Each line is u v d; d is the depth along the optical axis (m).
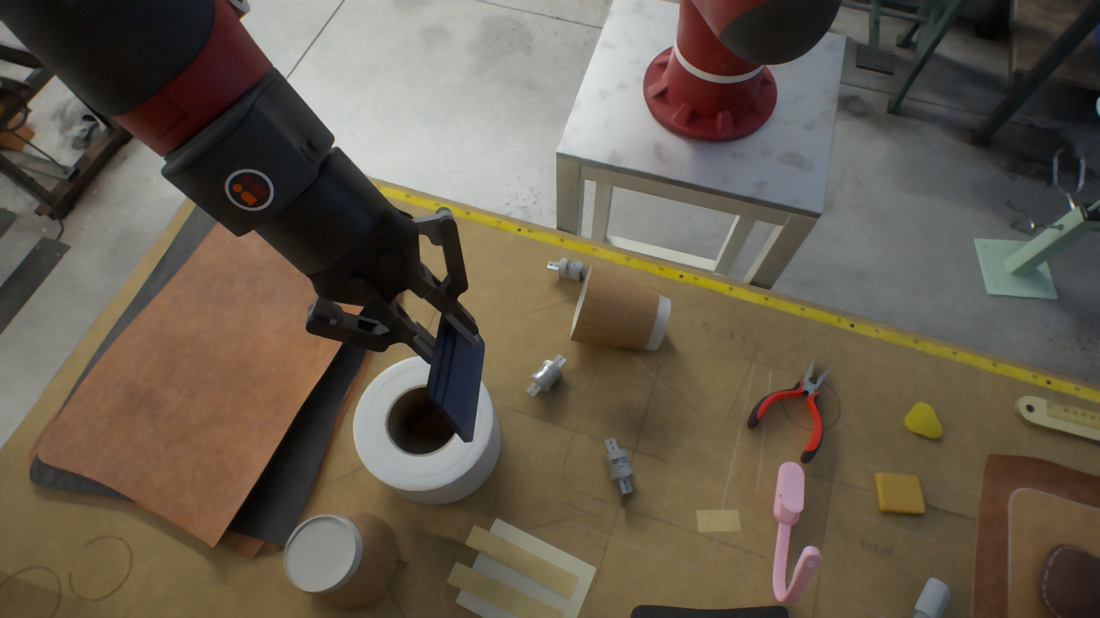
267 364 0.803
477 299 0.850
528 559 0.699
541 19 2.368
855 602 0.676
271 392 0.786
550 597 0.683
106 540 0.719
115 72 0.292
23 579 0.702
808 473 0.739
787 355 0.806
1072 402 0.771
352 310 0.832
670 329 0.825
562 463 0.749
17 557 0.713
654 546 0.705
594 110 0.951
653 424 0.768
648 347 0.771
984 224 1.921
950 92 2.166
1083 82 1.888
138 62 0.292
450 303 0.443
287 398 0.781
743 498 0.727
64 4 0.275
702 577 0.690
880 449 0.750
